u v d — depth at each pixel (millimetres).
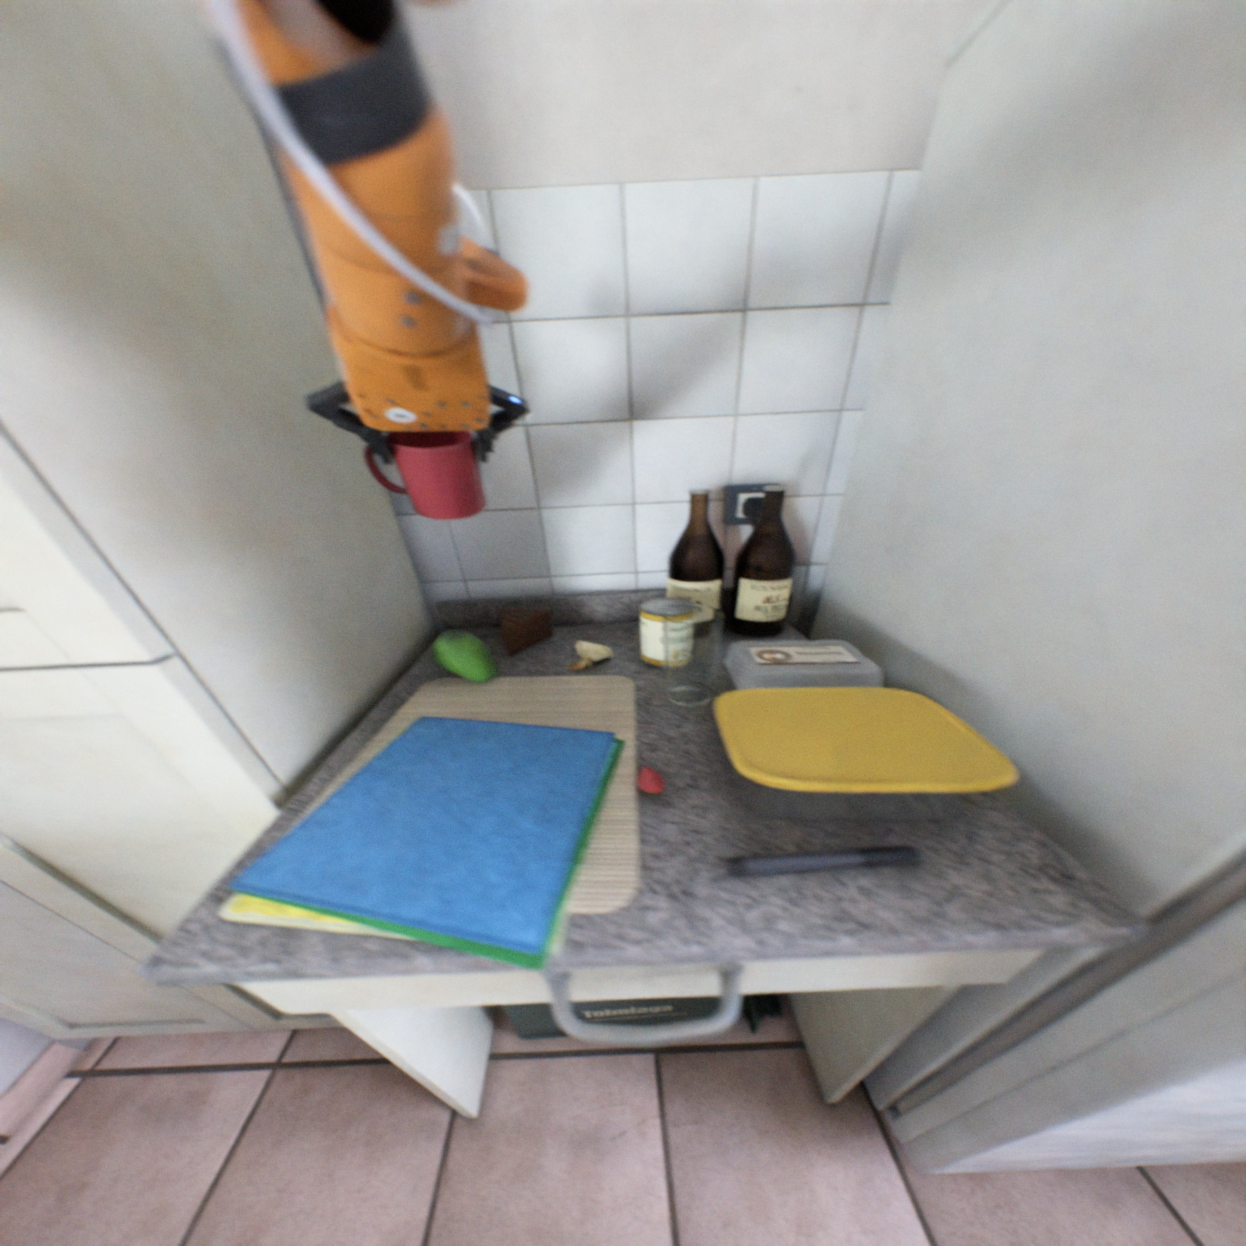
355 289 219
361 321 239
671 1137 660
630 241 505
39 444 246
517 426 613
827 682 450
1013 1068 408
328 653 483
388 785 379
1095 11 280
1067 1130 388
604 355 567
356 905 275
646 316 546
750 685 458
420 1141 668
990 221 363
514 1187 621
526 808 346
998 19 343
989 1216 580
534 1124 680
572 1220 592
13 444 237
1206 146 236
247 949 261
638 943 254
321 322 519
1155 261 261
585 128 455
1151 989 293
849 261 520
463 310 239
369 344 259
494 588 757
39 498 245
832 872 291
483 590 759
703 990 343
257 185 432
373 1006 346
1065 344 314
